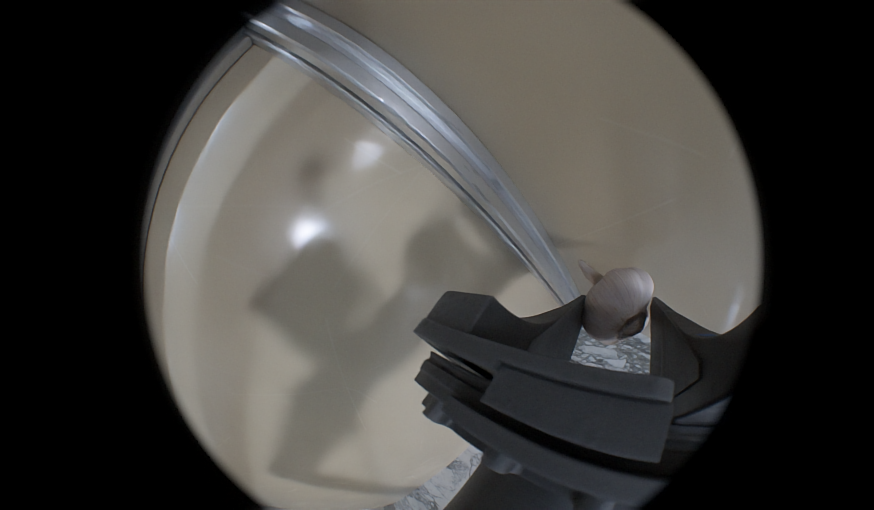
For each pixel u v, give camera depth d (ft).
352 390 0.442
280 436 0.321
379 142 0.339
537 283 0.759
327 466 0.441
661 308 0.187
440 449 0.814
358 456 0.516
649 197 0.195
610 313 0.271
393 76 0.233
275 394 0.314
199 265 0.179
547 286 0.750
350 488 0.550
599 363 0.798
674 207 0.164
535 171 0.344
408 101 0.277
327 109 0.262
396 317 0.464
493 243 0.568
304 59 0.171
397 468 0.682
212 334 0.206
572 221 0.410
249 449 0.236
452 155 0.331
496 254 0.586
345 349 0.409
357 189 0.345
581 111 0.170
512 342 0.173
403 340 0.491
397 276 0.439
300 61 0.168
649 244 0.267
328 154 0.295
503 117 0.263
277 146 0.234
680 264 0.223
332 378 0.403
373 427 0.516
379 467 0.605
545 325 0.223
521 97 0.206
